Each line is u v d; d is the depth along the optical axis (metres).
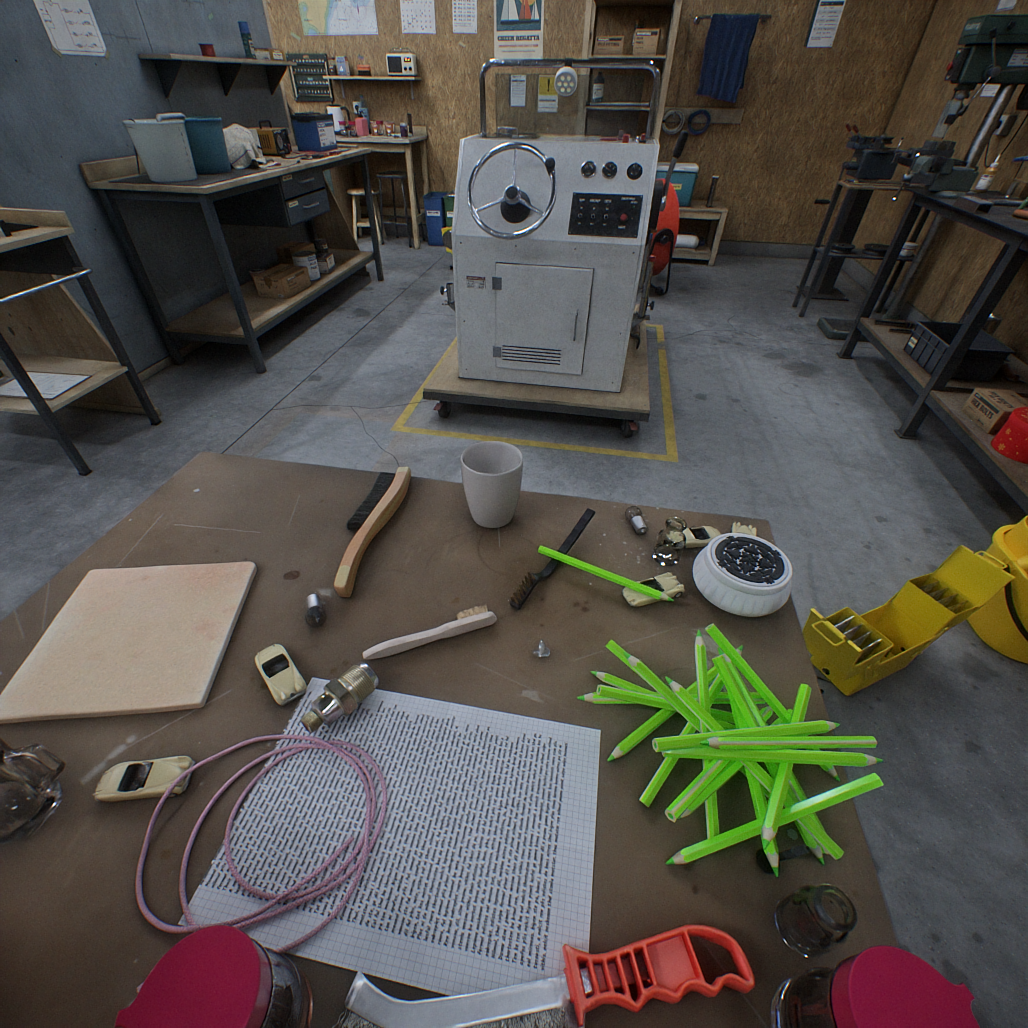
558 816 0.429
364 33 4.464
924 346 2.432
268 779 0.449
